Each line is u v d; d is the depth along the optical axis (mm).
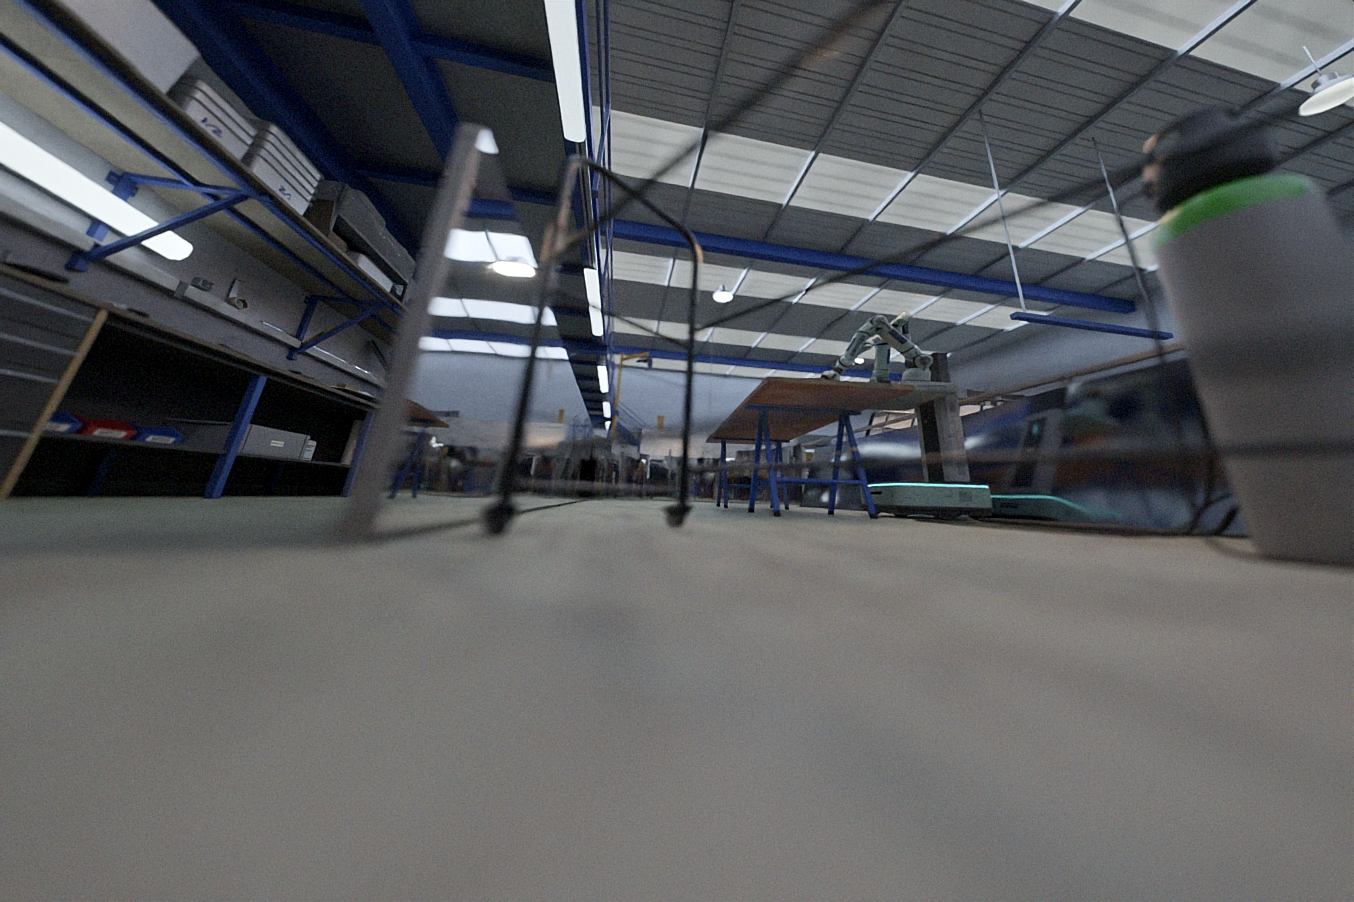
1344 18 3823
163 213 2047
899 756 127
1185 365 191
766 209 6595
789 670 188
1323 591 422
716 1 3848
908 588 376
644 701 156
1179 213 880
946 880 85
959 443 2237
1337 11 3772
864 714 151
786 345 12361
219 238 2330
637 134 5277
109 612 241
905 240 7270
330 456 3381
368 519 545
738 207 6569
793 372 14966
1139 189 5955
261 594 290
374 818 97
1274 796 114
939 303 9489
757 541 747
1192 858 93
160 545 496
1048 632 256
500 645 208
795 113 4941
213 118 1701
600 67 2707
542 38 2223
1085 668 201
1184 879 87
